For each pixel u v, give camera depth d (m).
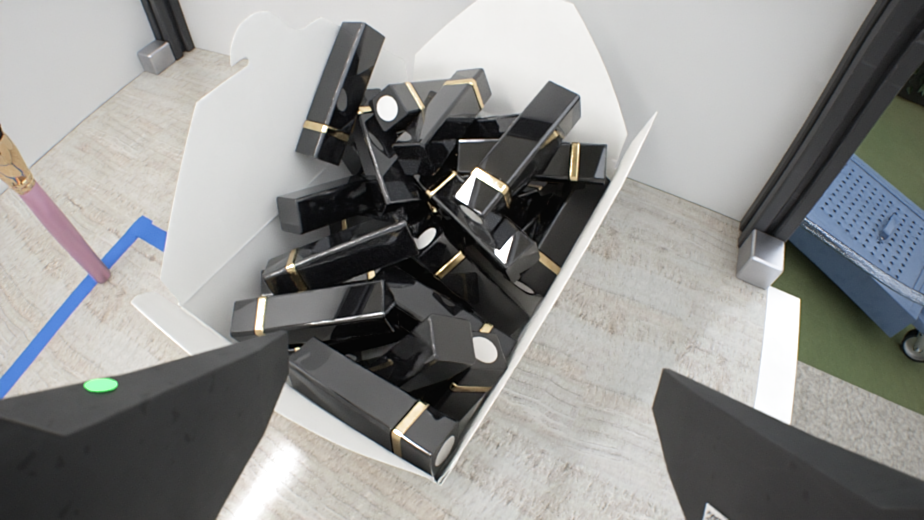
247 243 0.260
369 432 0.193
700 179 0.351
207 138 0.214
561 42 0.272
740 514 0.064
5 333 0.284
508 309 0.277
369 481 0.247
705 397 0.079
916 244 1.199
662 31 0.281
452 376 0.203
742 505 0.064
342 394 0.195
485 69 0.305
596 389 0.280
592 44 0.263
